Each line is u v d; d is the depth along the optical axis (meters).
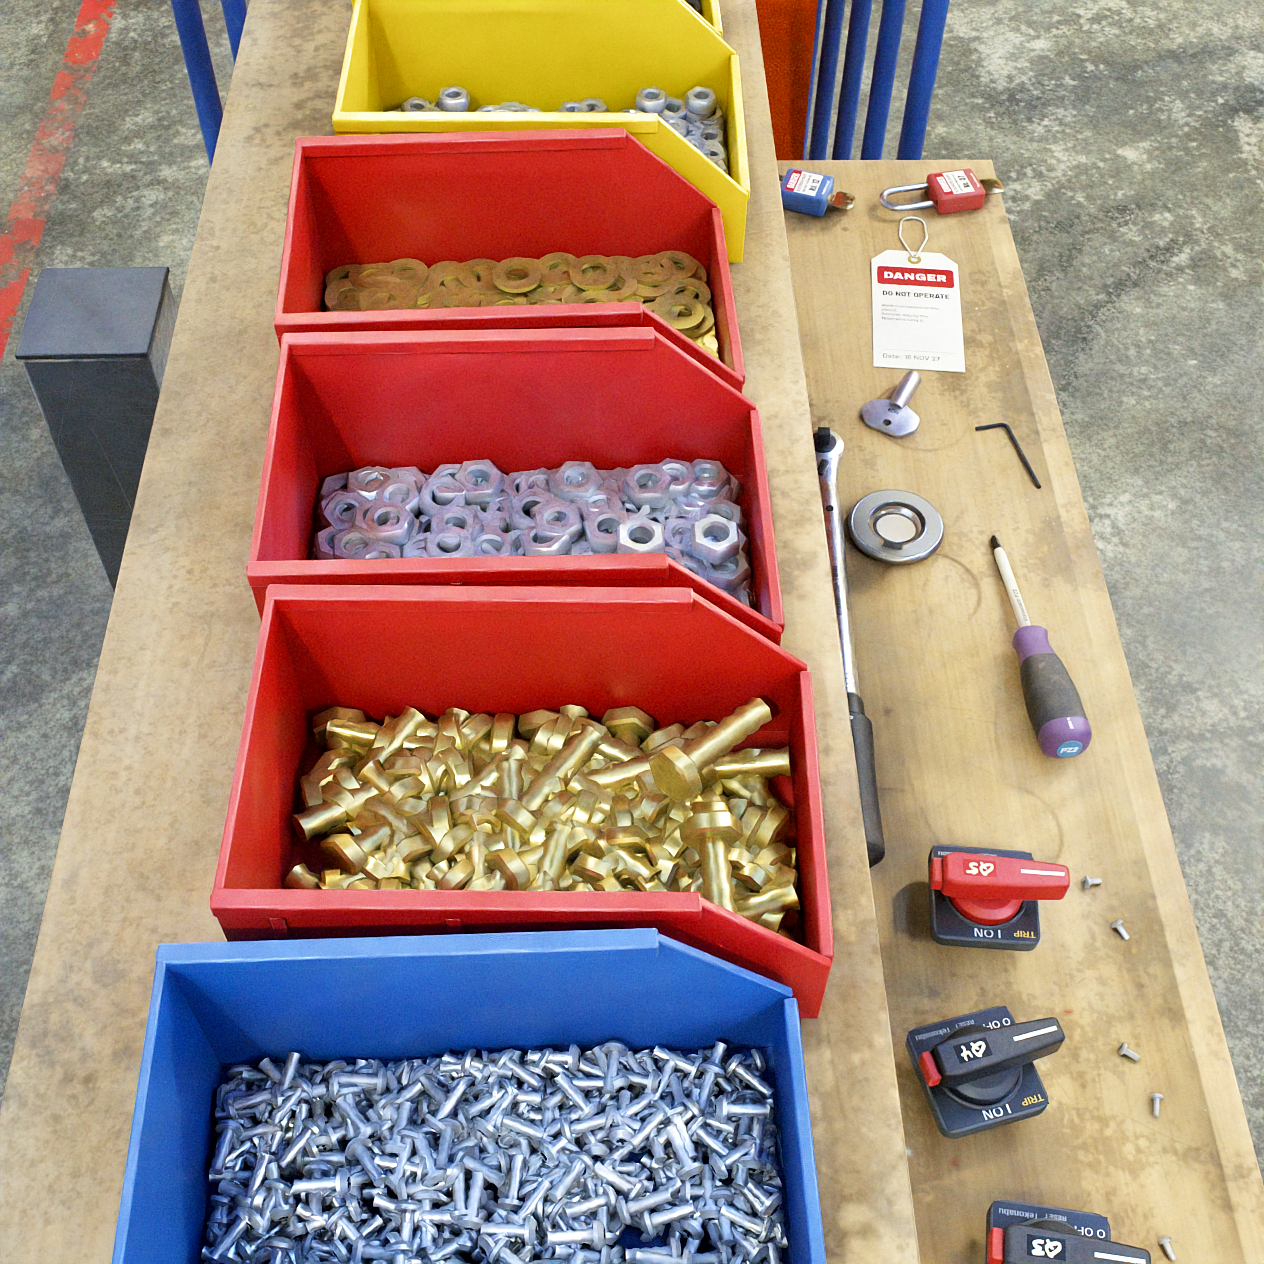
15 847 2.032
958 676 1.101
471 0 0.681
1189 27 3.225
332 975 0.407
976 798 1.040
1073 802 1.039
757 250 0.681
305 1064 0.452
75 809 0.508
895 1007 0.950
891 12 1.684
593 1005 0.428
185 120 2.990
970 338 1.313
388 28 0.691
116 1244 0.352
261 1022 0.428
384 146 0.602
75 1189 0.434
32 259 2.739
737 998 0.429
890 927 0.983
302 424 0.555
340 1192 0.408
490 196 0.626
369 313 0.542
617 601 0.467
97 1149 0.441
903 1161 0.441
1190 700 2.194
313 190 0.618
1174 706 2.187
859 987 0.473
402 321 0.541
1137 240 2.803
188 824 0.505
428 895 0.407
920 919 0.986
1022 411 1.261
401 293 0.632
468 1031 0.439
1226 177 2.919
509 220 0.636
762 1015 0.438
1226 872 2.029
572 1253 0.412
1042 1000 0.954
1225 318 2.680
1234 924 1.984
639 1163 0.436
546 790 0.487
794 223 1.402
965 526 1.186
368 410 0.561
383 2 0.682
